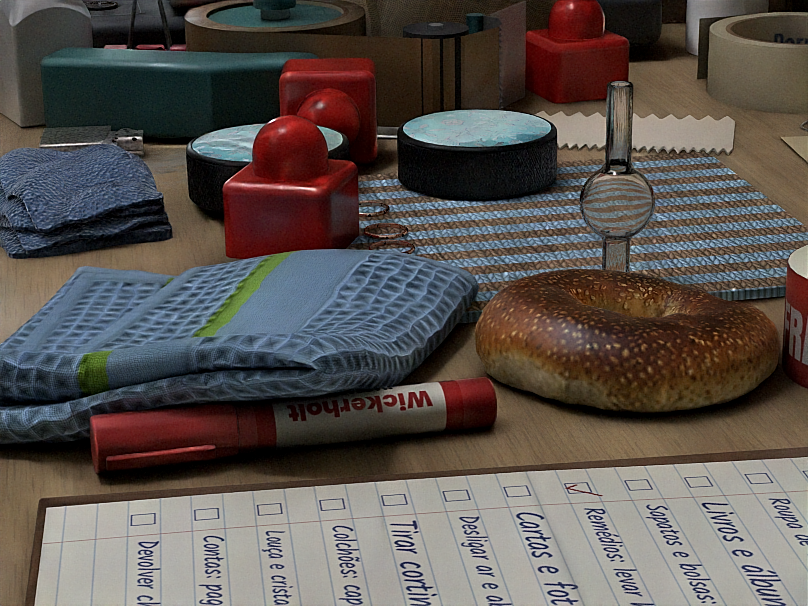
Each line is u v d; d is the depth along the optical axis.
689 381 0.643
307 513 0.572
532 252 0.806
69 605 0.523
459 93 0.995
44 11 1.022
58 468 0.619
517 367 0.663
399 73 0.992
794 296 0.670
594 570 0.534
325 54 0.999
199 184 0.870
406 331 0.683
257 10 1.070
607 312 0.664
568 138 0.992
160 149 0.991
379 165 0.955
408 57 0.988
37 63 1.029
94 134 0.973
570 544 0.549
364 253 0.748
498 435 0.638
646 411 0.646
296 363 0.599
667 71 1.140
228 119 0.988
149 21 1.105
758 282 0.765
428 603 0.518
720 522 0.563
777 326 0.731
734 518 0.565
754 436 0.634
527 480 0.590
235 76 0.981
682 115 1.040
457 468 0.614
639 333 0.648
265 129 0.798
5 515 0.587
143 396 0.613
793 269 0.671
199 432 0.610
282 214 0.791
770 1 1.269
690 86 1.103
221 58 0.992
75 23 1.032
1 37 1.036
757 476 0.593
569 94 1.069
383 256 0.743
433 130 0.899
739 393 0.657
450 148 0.871
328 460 0.621
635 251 0.804
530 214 0.857
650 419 0.648
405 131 0.898
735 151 0.969
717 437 0.633
